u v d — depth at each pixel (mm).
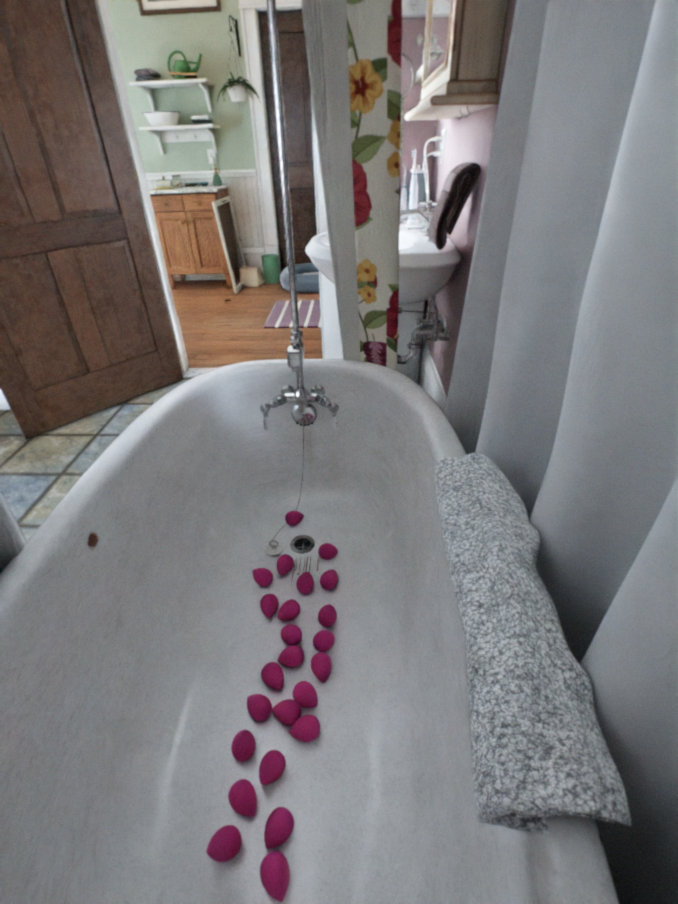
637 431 455
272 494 1398
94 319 2110
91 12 1686
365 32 805
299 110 3873
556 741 390
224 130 3916
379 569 1157
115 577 830
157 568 978
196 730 854
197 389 1136
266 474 1384
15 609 602
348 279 1092
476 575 550
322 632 976
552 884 355
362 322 1162
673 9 318
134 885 665
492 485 683
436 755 696
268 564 1200
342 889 662
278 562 1158
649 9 424
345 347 1227
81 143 1820
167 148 4008
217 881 673
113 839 695
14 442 2076
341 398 1261
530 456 749
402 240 1689
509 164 696
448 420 978
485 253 781
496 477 706
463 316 857
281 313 3578
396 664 933
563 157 516
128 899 650
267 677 903
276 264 4336
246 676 944
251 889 665
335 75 842
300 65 3698
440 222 1297
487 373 910
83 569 744
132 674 846
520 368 669
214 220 3953
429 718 756
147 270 2210
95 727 733
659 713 372
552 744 389
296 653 939
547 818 389
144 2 3445
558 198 539
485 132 1177
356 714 872
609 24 442
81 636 726
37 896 568
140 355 2354
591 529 540
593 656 461
